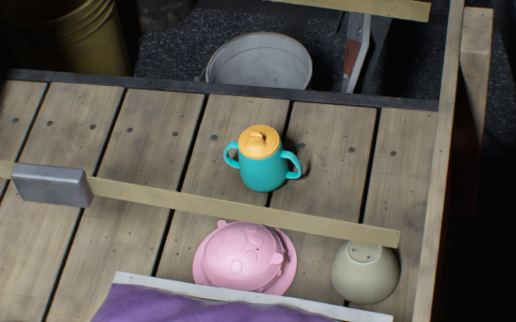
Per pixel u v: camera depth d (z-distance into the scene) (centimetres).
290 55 230.4
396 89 244.6
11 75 176.5
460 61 120.6
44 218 156.2
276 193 154.1
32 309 146.3
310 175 155.4
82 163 162.1
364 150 157.1
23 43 226.3
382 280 138.2
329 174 155.1
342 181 154.0
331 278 143.1
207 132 163.1
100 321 124.3
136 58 261.2
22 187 128.2
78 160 162.6
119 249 151.0
